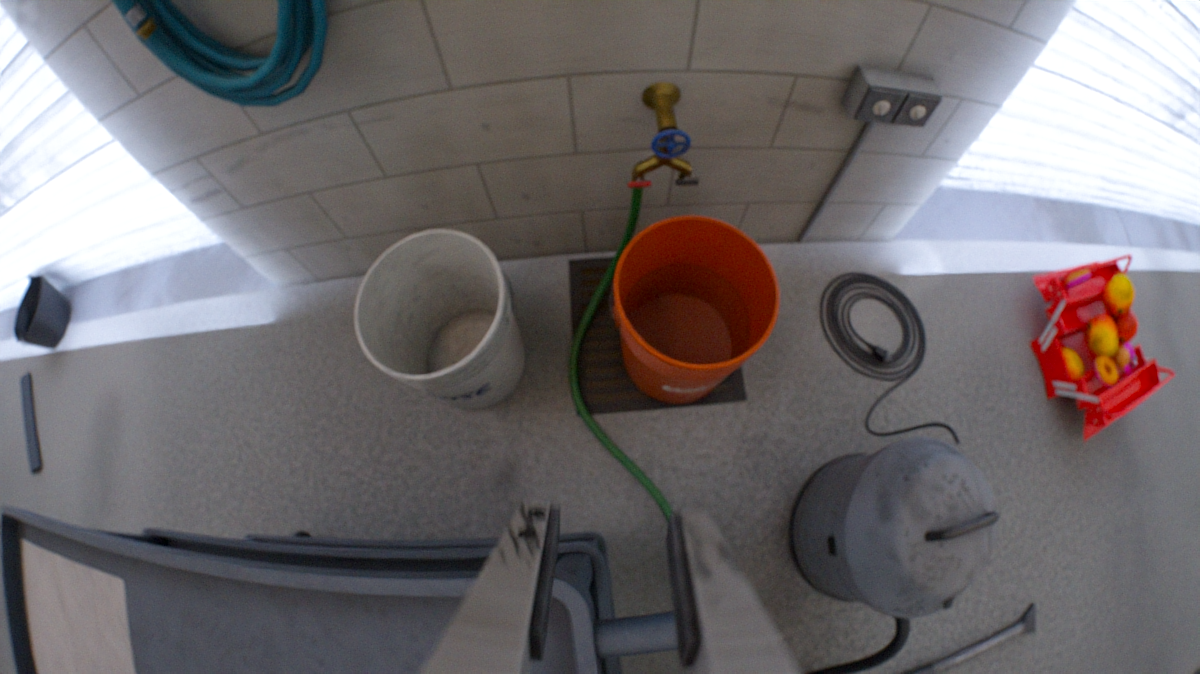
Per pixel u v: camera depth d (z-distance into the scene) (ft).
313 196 3.046
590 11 2.037
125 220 3.530
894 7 1.927
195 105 1.979
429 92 2.395
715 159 3.192
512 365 3.486
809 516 3.054
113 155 2.683
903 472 2.323
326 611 0.960
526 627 0.202
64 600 0.817
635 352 2.981
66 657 0.725
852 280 4.187
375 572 0.993
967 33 1.990
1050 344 3.677
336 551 1.840
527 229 3.843
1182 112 2.567
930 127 2.807
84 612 0.826
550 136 2.872
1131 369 3.230
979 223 4.505
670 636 0.879
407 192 3.204
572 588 0.900
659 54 2.324
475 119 2.653
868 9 1.968
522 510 0.295
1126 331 3.208
